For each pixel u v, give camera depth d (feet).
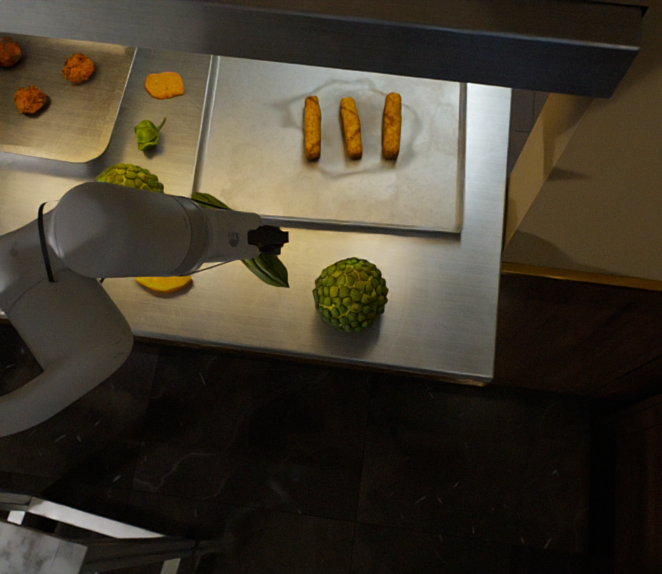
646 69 2.174
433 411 6.516
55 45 3.941
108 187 1.822
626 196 2.924
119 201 1.806
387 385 6.593
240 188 3.658
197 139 3.761
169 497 6.313
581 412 6.499
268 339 3.429
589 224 3.207
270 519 6.247
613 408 6.507
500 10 1.942
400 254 3.554
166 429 6.493
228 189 3.657
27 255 1.871
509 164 7.264
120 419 6.525
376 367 3.479
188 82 3.867
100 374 1.905
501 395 6.554
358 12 1.945
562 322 4.410
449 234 3.583
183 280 3.471
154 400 6.574
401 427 6.476
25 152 3.601
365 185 3.656
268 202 3.633
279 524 6.234
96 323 1.865
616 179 2.808
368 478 6.343
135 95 3.846
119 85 3.714
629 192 2.890
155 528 6.235
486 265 3.531
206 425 6.500
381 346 3.413
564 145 2.656
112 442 6.463
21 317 1.870
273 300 3.489
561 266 3.703
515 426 6.467
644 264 3.537
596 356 5.014
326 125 3.764
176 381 6.626
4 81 3.874
